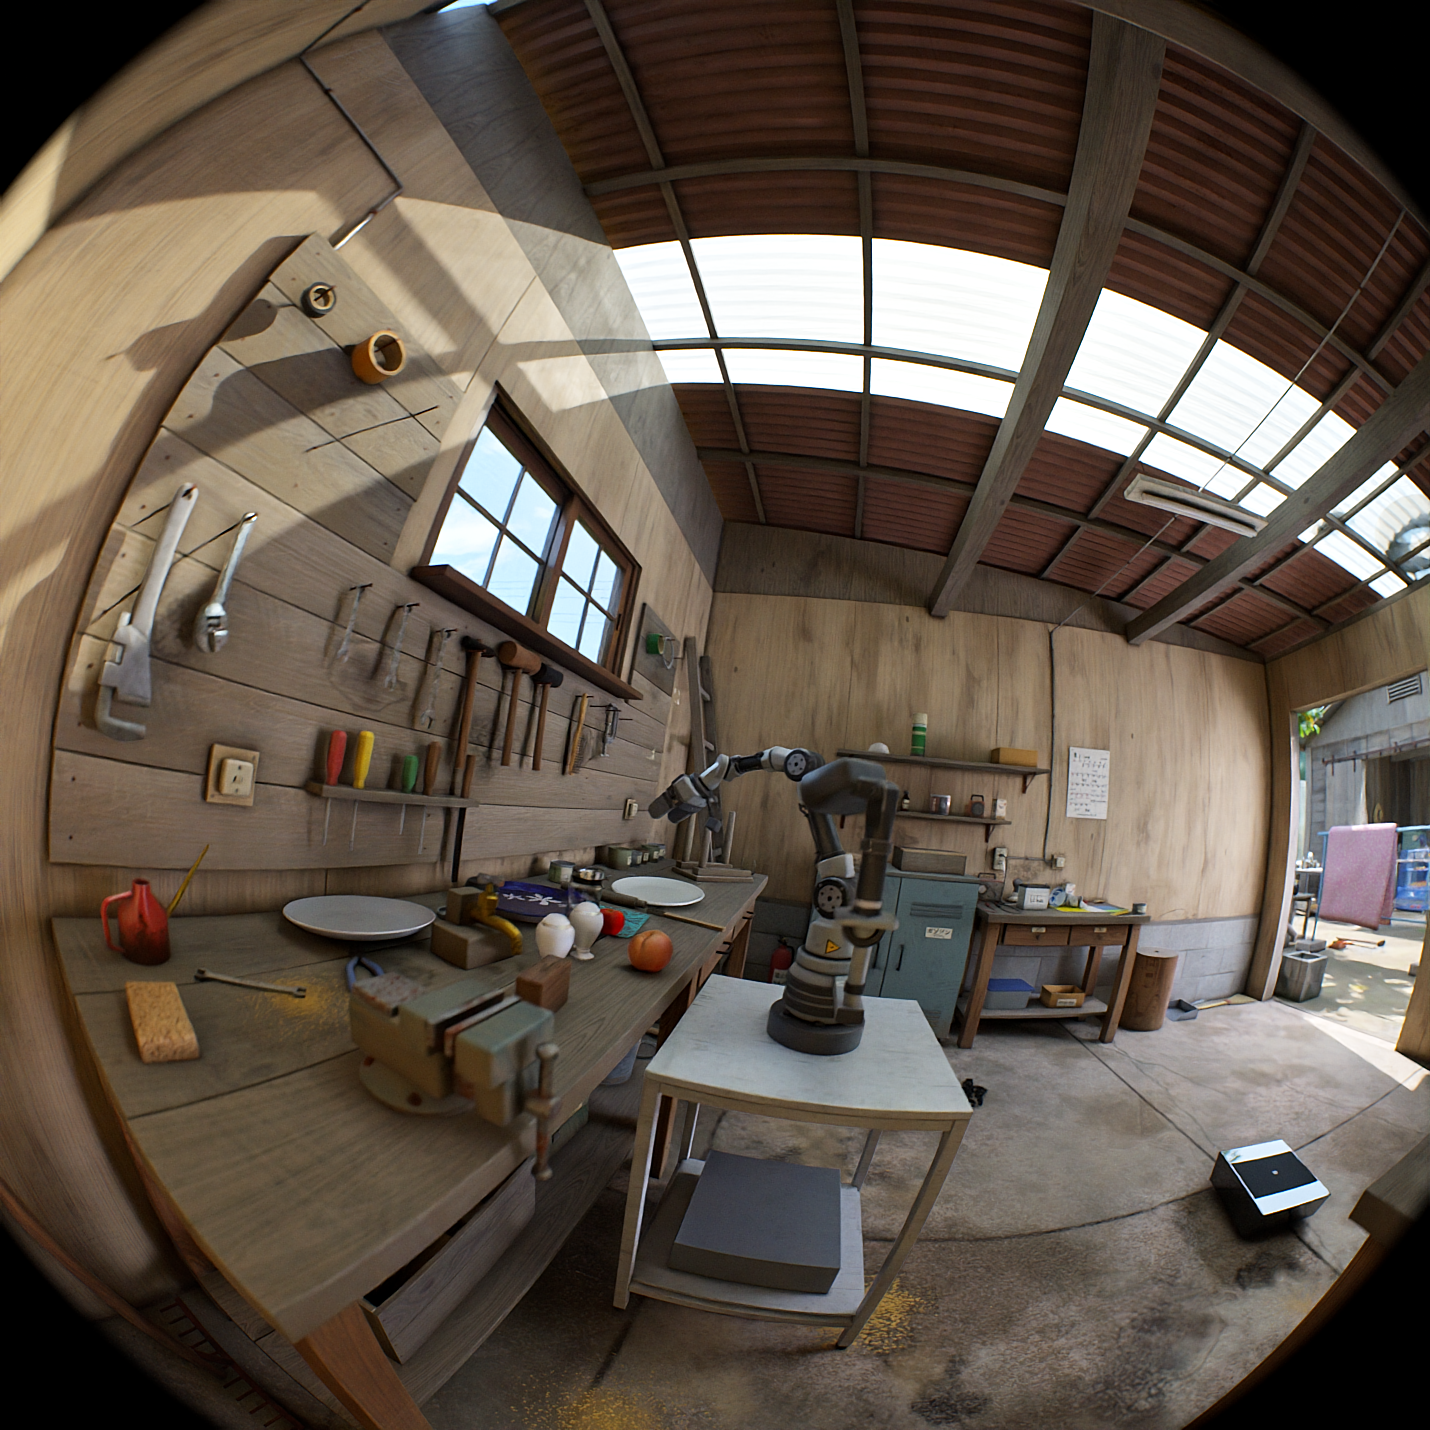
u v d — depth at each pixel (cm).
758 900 270.7
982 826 250.3
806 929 261.4
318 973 46.3
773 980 245.2
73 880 23.8
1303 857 360.1
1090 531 209.9
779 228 112.8
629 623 197.5
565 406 127.2
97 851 27.7
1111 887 221.7
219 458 40.5
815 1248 55.8
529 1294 47.4
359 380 60.0
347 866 73.6
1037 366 96.2
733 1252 55.0
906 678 277.1
